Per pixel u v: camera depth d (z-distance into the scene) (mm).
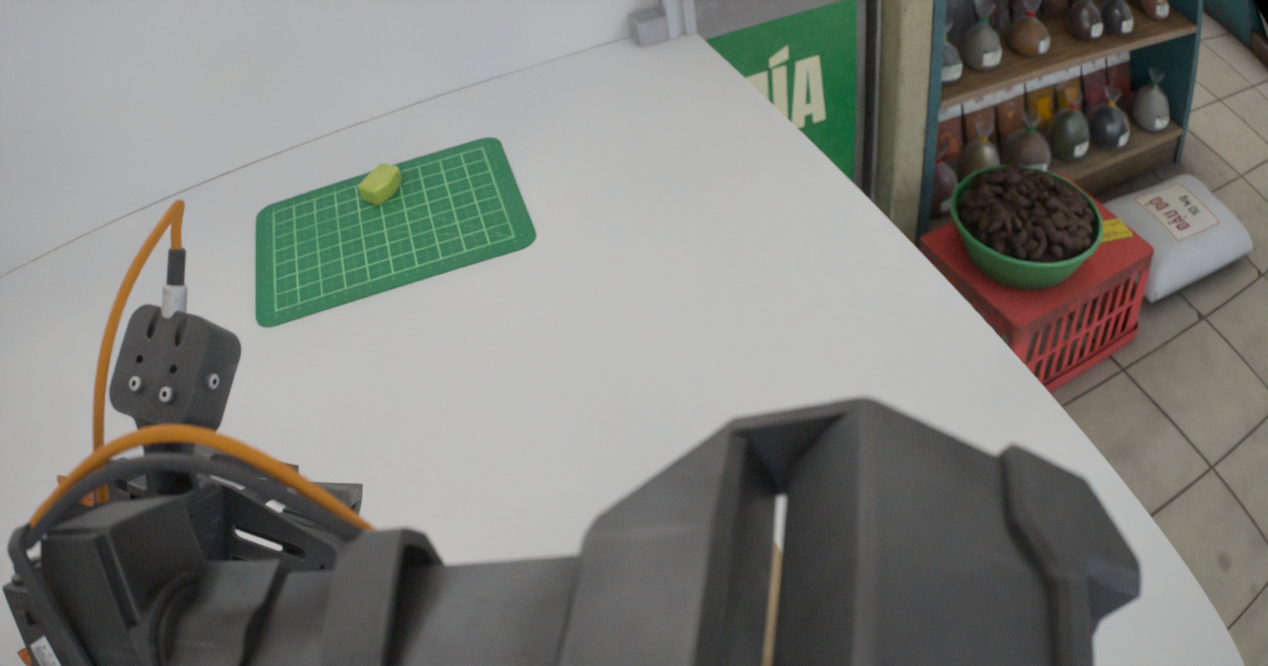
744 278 882
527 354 848
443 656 208
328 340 895
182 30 991
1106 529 197
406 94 1170
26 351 955
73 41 930
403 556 244
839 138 1676
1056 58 1777
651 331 849
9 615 697
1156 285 1808
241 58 1048
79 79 966
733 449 210
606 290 893
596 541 206
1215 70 2528
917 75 1570
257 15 1021
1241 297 1845
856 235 905
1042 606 180
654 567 194
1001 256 1546
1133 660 567
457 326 885
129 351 357
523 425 792
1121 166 2105
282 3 1024
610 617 190
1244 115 2344
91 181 1061
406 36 1117
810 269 879
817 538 188
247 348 902
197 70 1033
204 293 974
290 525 383
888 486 180
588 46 1222
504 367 841
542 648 199
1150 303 1875
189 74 1032
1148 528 638
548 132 1094
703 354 822
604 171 1025
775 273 881
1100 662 573
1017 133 2011
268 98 1098
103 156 1047
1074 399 1733
